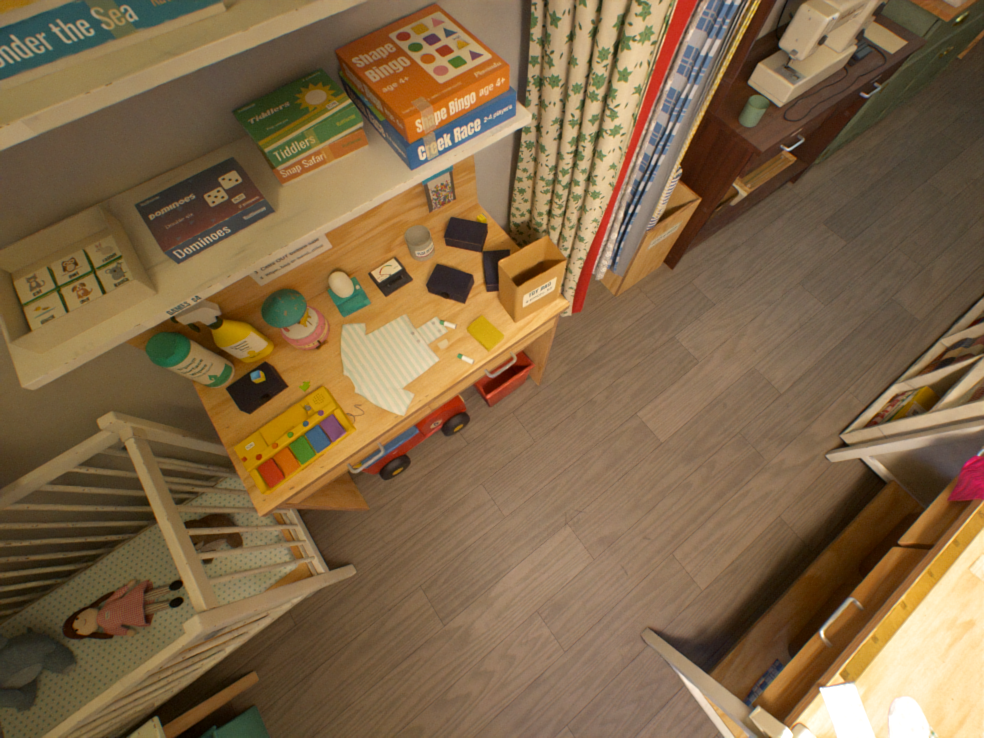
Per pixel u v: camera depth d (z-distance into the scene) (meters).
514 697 1.506
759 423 1.887
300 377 1.101
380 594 1.621
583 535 1.707
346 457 1.027
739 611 1.613
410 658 1.546
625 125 0.804
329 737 1.458
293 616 1.591
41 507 1.038
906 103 2.663
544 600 1.620
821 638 0.897
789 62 1.439
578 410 1.900
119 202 0.719
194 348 0.961
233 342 1.009
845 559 1.495
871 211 2.340
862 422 1.824
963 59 2.827
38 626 1.274
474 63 0.719
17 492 0.945
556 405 1.907
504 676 1.529
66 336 0.618
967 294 2.148
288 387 1.090
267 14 0.453
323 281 1.165
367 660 1.542
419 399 1.082
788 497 1.770
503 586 1.636
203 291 0.659
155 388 1.129
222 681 1.514
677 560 1.677
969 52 2.855
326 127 0.694
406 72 0.708
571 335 2.038
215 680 1.515
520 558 1.673
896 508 1.561
